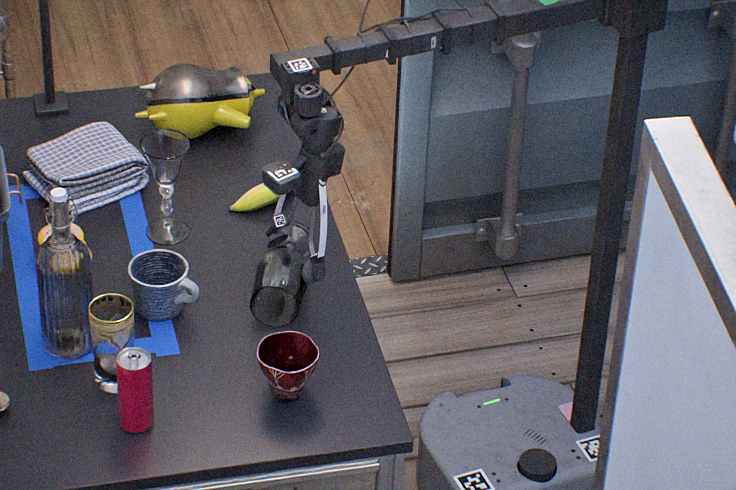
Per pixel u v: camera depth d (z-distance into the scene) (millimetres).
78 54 5350
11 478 3146
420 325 4567
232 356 3376
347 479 4192
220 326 3432
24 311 3445
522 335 4552
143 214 3658
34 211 3654
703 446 1741
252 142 3835
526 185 4589
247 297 3492
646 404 1895
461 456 4021
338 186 4949
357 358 3382
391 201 4558
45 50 3817
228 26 5475
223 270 3545
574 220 4684
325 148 3331
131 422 3212
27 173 3701
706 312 1705
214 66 5327
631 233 1894
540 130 4505
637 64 3567
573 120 4512
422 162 4470
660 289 1824
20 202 3510
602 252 3809
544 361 4488
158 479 3165
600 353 3968
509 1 3465
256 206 3654
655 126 1822
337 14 5538
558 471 3998
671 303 1796
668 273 1798
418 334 4544
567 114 4497
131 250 3579
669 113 4570
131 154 3671
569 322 4592
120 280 3516
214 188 3723
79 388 3305
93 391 3301
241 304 3477
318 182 3355
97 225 3630
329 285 3523
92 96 3933
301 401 3298
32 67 5297
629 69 3566
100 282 3510
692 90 4547
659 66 4516
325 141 3322
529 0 3470
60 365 3346
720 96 4578
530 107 4459
